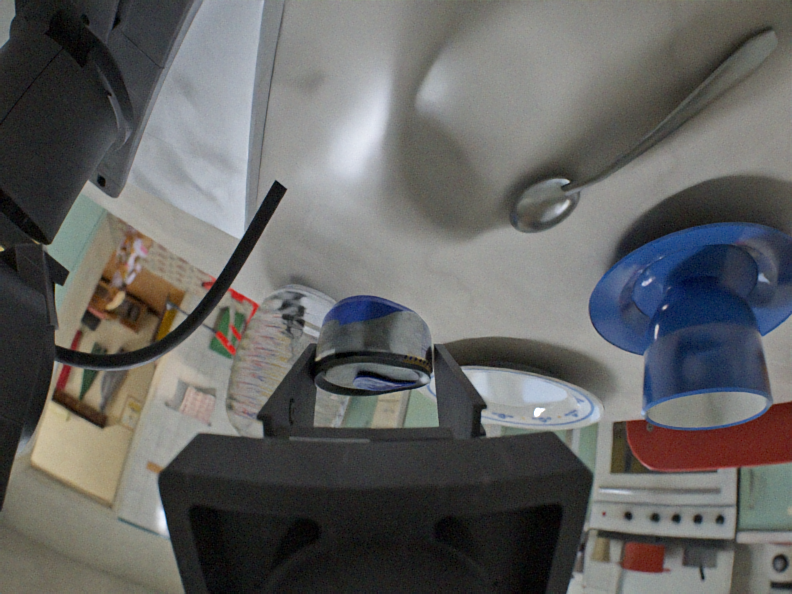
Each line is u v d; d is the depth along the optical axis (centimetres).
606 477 122.7
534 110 10.4
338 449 7.8
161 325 388.3
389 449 7.8
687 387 10.3
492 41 8.9
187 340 312.3
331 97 12.2
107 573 215.6
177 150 14.5
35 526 185.4
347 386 16.3
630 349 18.2
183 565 6.4
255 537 7.8
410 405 258.0
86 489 351.5
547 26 8.0
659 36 6.9
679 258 12.4
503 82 9.9
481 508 6.6
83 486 349.7
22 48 6.7
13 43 6.6
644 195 11.3
